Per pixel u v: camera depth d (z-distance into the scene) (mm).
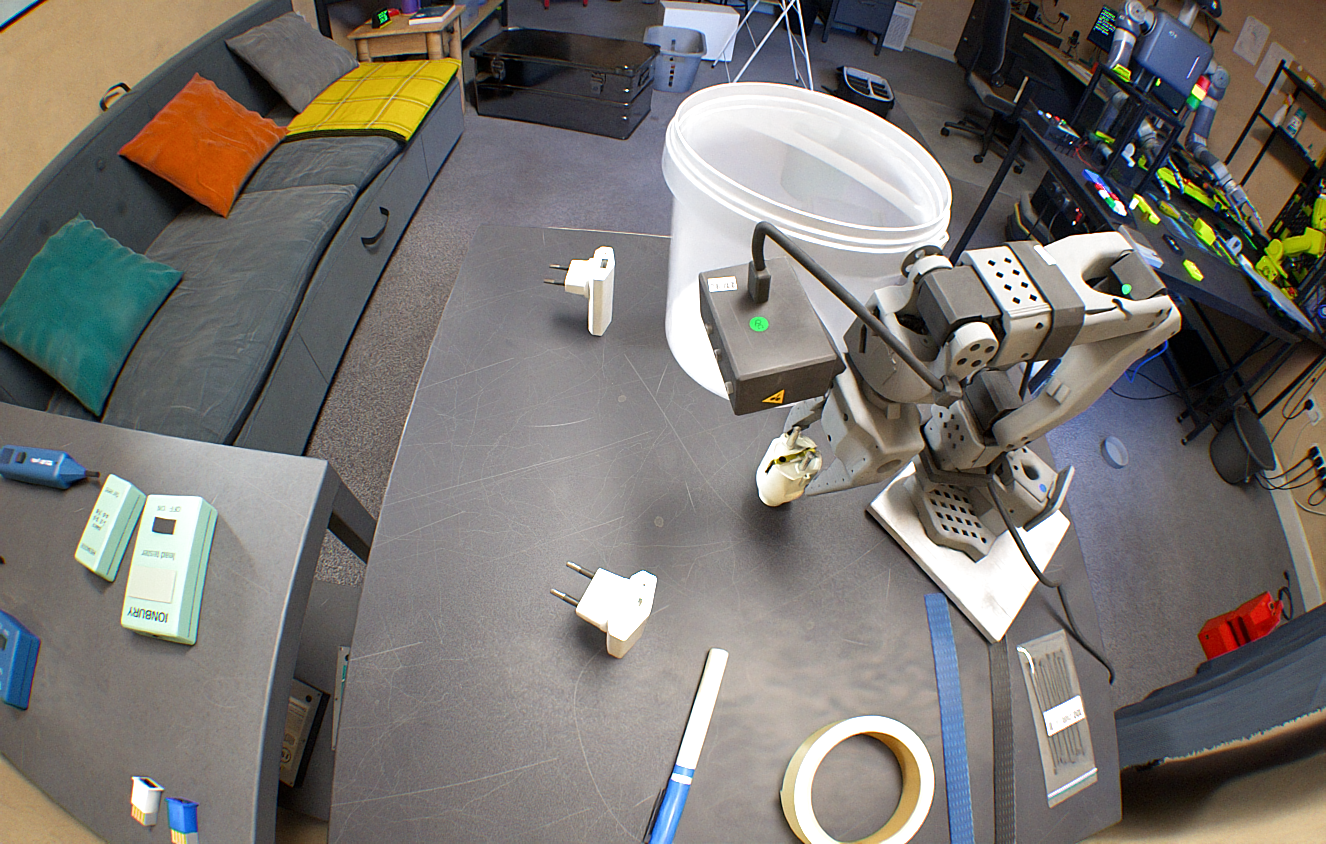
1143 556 1360
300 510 330
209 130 1115
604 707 305
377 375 1439
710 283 255
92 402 740
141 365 866
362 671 293
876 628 350
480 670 307
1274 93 1315
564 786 273
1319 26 795
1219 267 1142
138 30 892
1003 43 2175
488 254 519
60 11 536
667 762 289
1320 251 991
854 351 284
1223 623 1097
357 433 1327
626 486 395
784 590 362
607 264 430
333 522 386
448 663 307
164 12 970
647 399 440
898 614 357
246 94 1407
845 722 290
